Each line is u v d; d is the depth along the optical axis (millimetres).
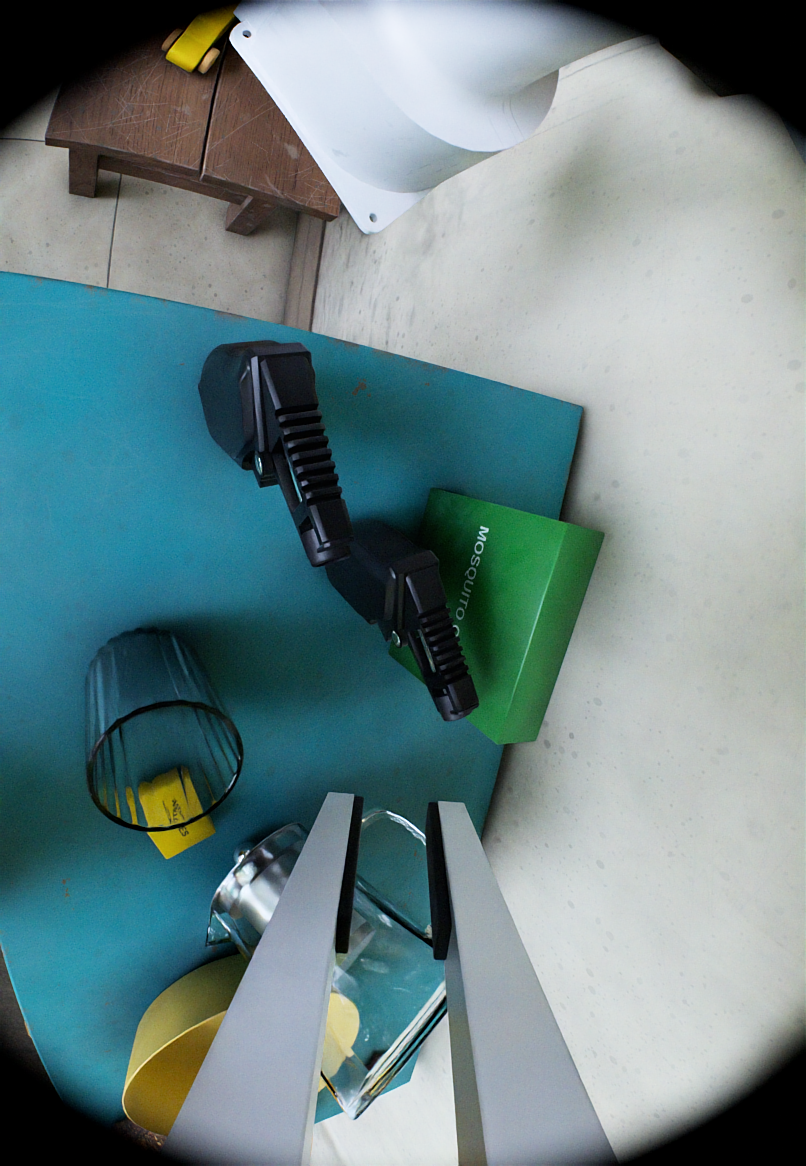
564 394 463
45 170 780
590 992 430
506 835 528
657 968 377
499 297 532
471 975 64
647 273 386
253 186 590
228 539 304
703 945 347
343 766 401
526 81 200
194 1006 334
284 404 191
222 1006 329
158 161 536
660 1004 372
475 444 371
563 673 466
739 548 337
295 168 605
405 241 685
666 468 381
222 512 298
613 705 422
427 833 103
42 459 245
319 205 635
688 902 360
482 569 311
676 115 349
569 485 460
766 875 314
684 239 358
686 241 357
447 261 606
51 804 296
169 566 292
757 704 326
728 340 337
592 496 439
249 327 275
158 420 267
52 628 270
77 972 337
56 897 314
